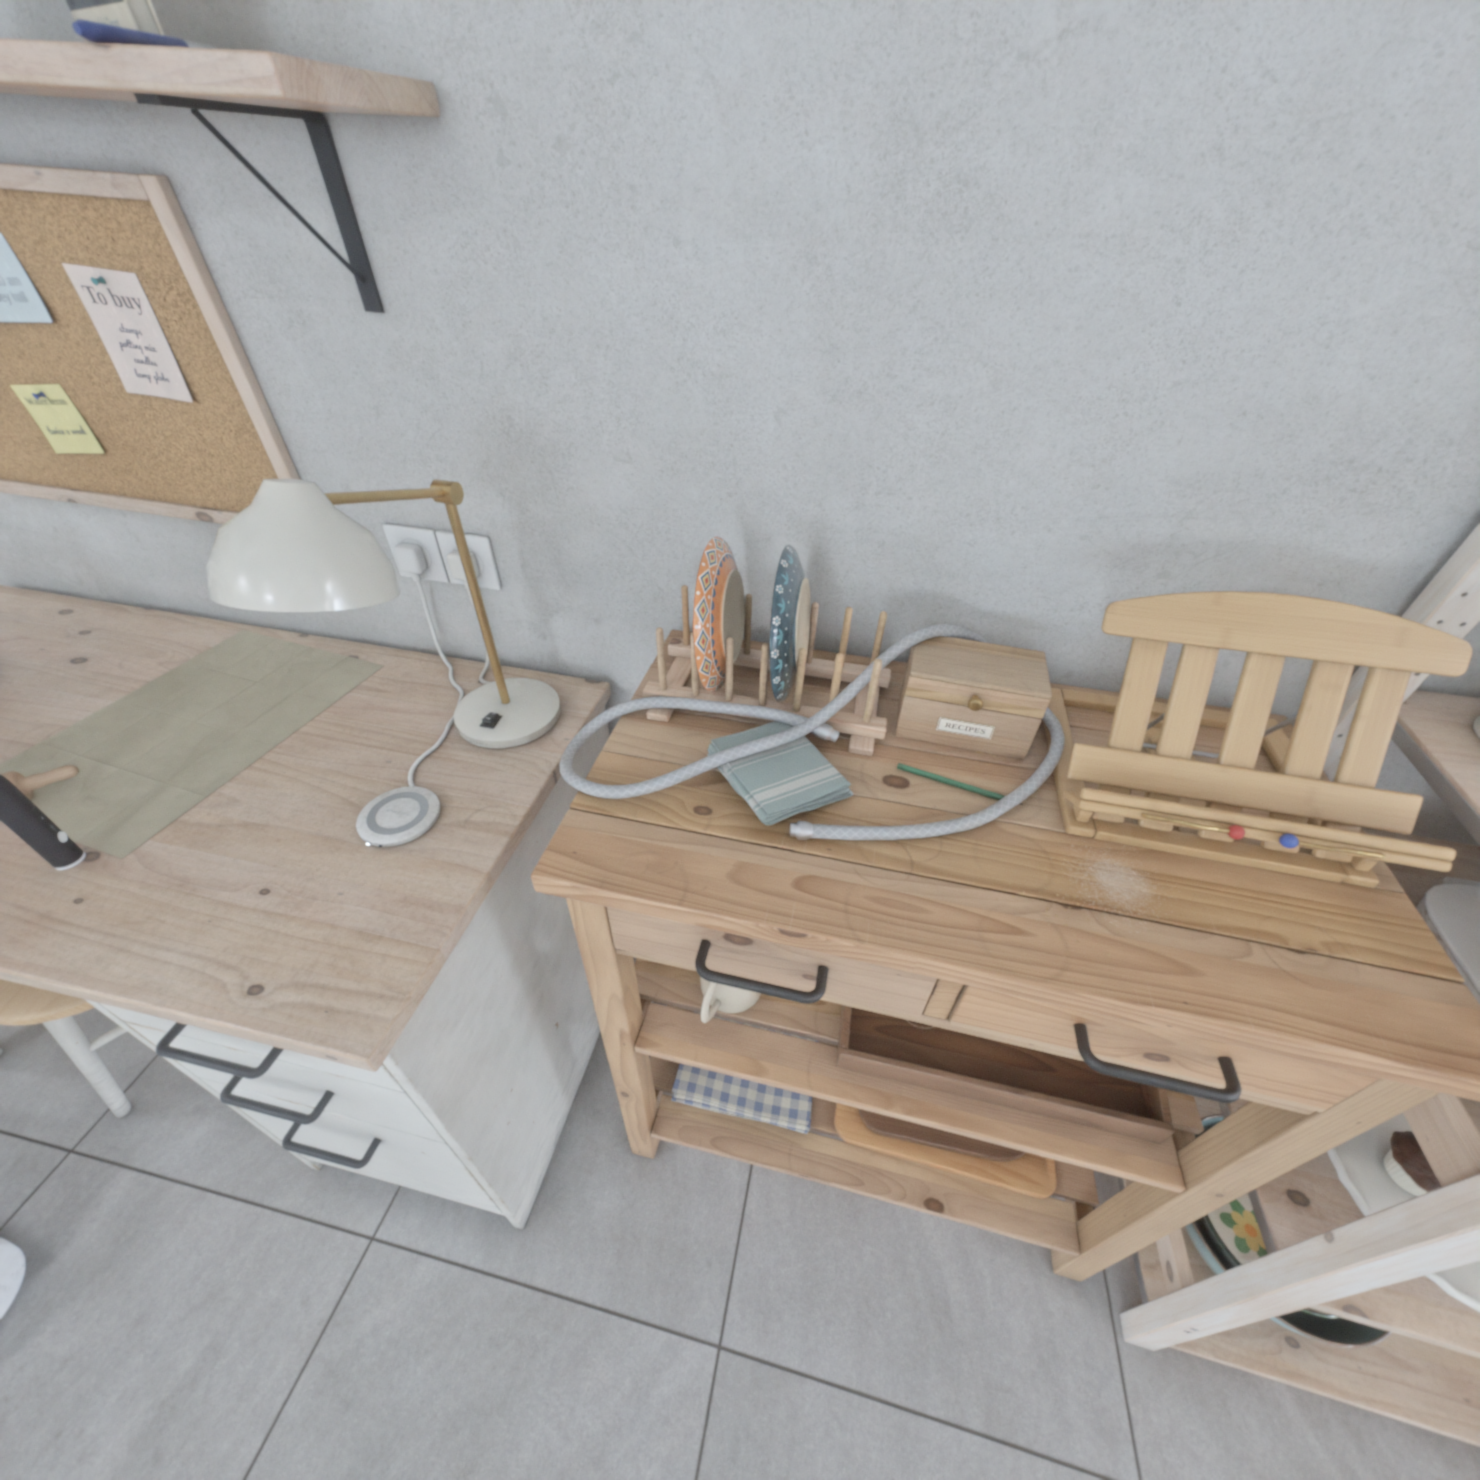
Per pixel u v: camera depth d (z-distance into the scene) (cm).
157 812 82.4
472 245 70.9
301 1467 91.7
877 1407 96.6
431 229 70.9
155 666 105.5
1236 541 72.9
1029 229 60.1
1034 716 71.6
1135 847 66.2
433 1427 94.4
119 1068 129.6
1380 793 61.3
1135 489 71.8
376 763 89.9
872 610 88.2
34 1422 94.9
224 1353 99.9
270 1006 64.2
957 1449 93.9
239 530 52.7
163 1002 64.4
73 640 110.3
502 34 59.8
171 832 80.2
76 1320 102.6
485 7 58.9
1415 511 67.7
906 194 60.4
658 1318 103.2
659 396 76.5
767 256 65.6
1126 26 51.6
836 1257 109.2
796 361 71.0
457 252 71.7
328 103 52.6
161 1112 123.8
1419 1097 55.7
